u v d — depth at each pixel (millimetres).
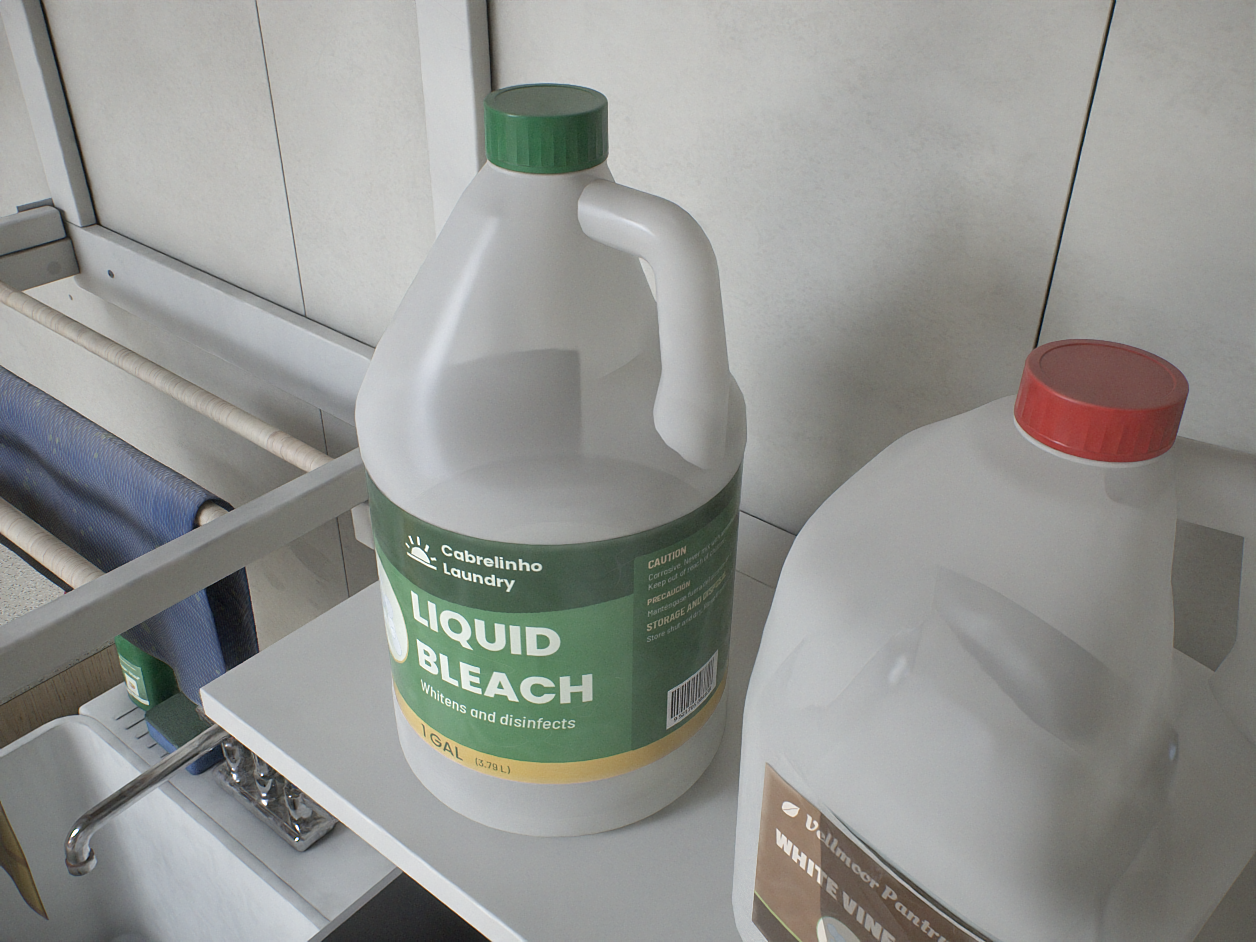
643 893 471
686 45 592
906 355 584
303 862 1135
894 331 583
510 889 472
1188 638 550
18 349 1353
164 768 1055
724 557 460
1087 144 486
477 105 684
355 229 838
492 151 395
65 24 978
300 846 1137
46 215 1073
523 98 399
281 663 583
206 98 890
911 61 519
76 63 993
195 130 919
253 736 547
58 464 765
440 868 480
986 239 531
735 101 587
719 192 616
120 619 617
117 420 1257
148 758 1247
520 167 390
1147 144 471
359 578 1056
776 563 658
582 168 393
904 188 547
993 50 494
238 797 1185
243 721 550
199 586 650
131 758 1247
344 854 1144
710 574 452
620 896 470
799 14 544
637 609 431
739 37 570
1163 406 305
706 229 632
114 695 1327
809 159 573
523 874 478
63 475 768
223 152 906
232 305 960
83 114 1023
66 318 898
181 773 1230
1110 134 478
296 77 808
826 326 608
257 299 952
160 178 984
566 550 407
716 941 453
